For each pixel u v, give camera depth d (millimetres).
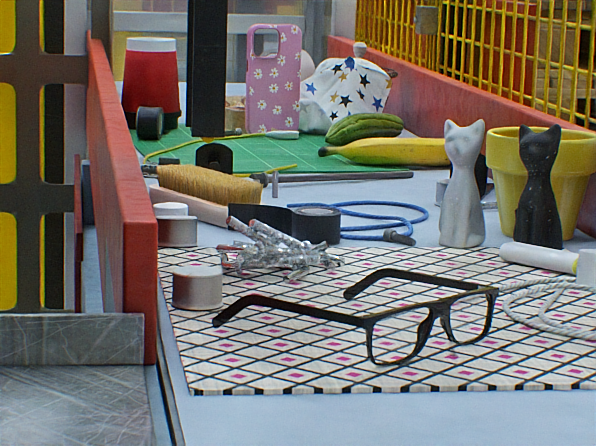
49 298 3583
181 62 5474
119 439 792
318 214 1324
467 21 2339
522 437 823
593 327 1055
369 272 1208
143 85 2043
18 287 2615
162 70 2046
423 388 901
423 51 2724
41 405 845
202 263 1222
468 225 1316
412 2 2812
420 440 813
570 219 1377
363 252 1286
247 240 1340
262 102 2020
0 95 3213
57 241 3560
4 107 3220
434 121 2038
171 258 1237
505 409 872
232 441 801
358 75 2121
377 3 3132
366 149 1783
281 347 976
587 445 813
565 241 1383
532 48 2083
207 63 1096
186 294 1063
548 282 1186
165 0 10022
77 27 2756
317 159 1833
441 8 2319
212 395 881
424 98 2095
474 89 1872
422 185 1680
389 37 2685
